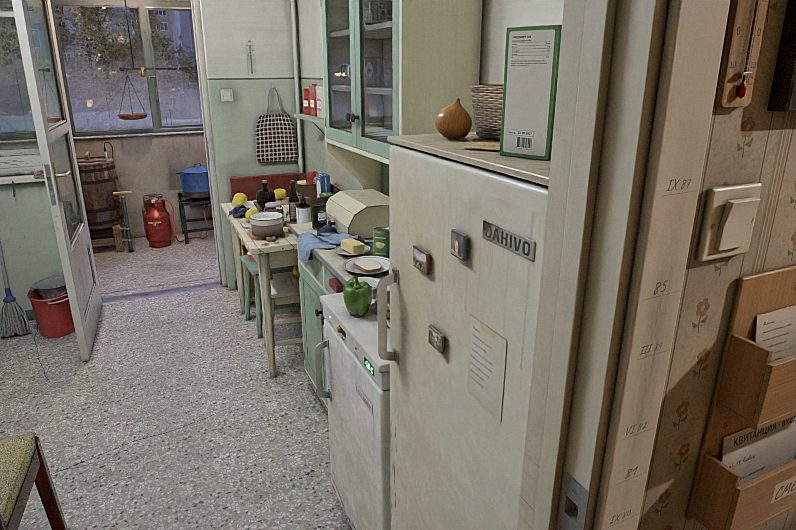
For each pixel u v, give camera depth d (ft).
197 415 8.637
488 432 3.118
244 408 8.824
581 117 1.809
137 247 16.916
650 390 1.977
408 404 4.156
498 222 2.756
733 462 2.360
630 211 1.732
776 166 1.971
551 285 2.126
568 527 2.215
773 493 2.286
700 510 2.343
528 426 2.391
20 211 11.286
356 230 7.699
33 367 10.011
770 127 1.895
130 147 17.069
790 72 1.774
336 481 6.517
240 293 12.082
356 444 5.541
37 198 11.346
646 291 1.810
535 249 2.514
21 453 5.522
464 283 3.147
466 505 3.490
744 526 2.265
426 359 3.754
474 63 6.059
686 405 2.175
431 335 3.545
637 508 2.173
